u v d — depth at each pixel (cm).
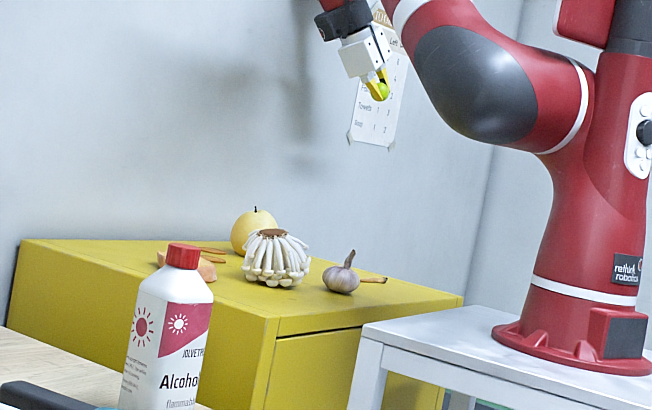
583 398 108.0
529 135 122.8
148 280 100.4
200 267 134.0
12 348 120.6
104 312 133.0
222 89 176.2
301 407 129.9
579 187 125.0
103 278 133.4
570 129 125.2
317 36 198.5
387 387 150.9
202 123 173.3
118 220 160.1
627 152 122.8
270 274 139.5
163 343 97.9
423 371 117.4
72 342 136.0
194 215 176.4
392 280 173.4
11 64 136.1
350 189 221.6
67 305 136.8
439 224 265.7
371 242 235.0
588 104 125.3
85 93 148.7
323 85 203.9
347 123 214.9
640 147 122.8
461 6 123.3
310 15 194.9
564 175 128.0
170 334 97.9
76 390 108.6
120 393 101.5
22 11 135.9
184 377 100.1
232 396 121.1
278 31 187.0
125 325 130.9
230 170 182.8
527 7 284.4
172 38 162.5
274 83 189.2
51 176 146.2
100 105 151.8
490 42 119.2
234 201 185.7
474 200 282.8
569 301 122.7
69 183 149.5
